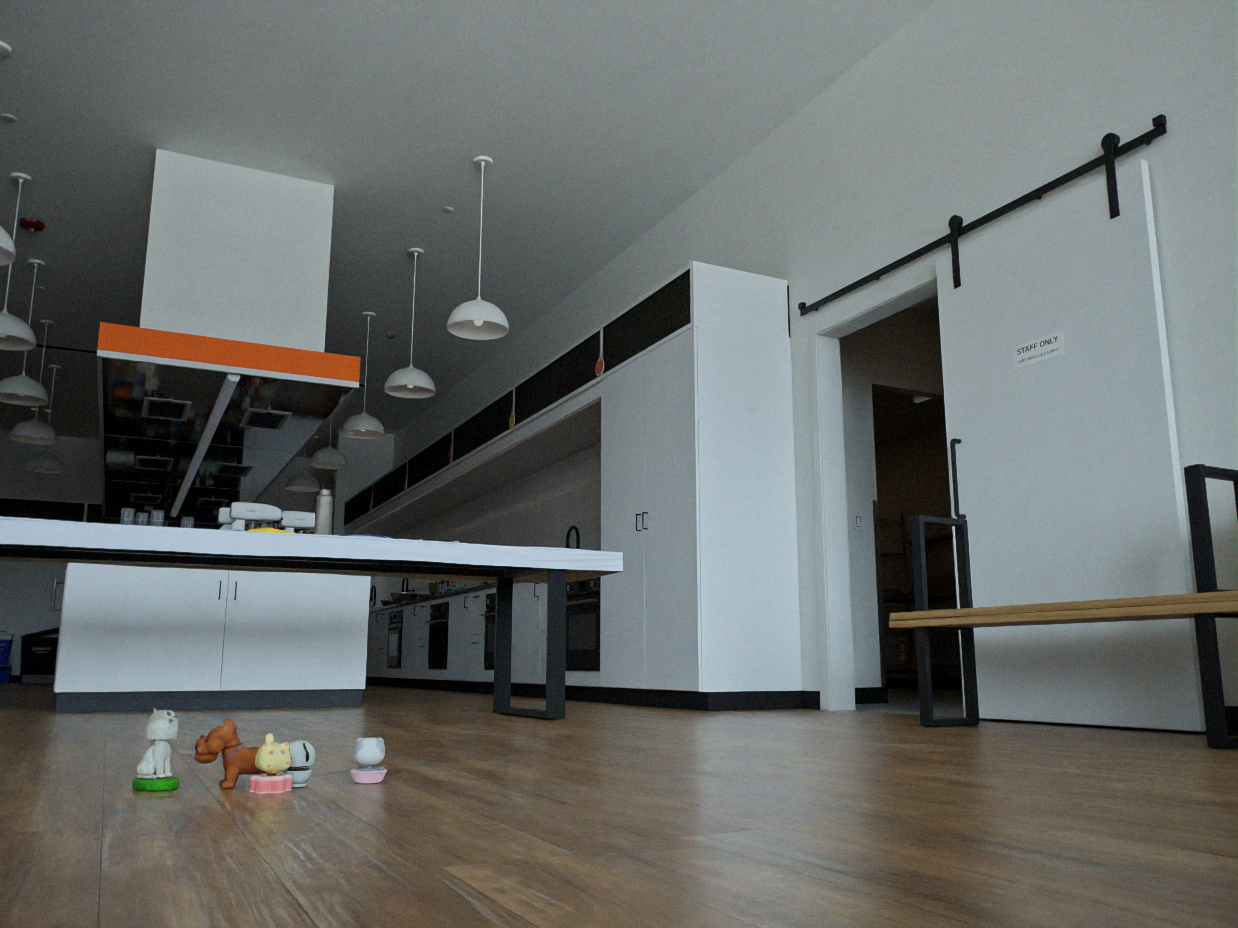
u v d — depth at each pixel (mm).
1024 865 1222
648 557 5911
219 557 4417
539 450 8580
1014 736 3406
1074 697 3935
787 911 995
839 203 5652
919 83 5140
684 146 6529
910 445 10783
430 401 12849
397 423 14019
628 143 6491
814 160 5902
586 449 8486
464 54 5543
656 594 5785
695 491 5489
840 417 5700
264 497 15923
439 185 7058
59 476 14660
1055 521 4086
